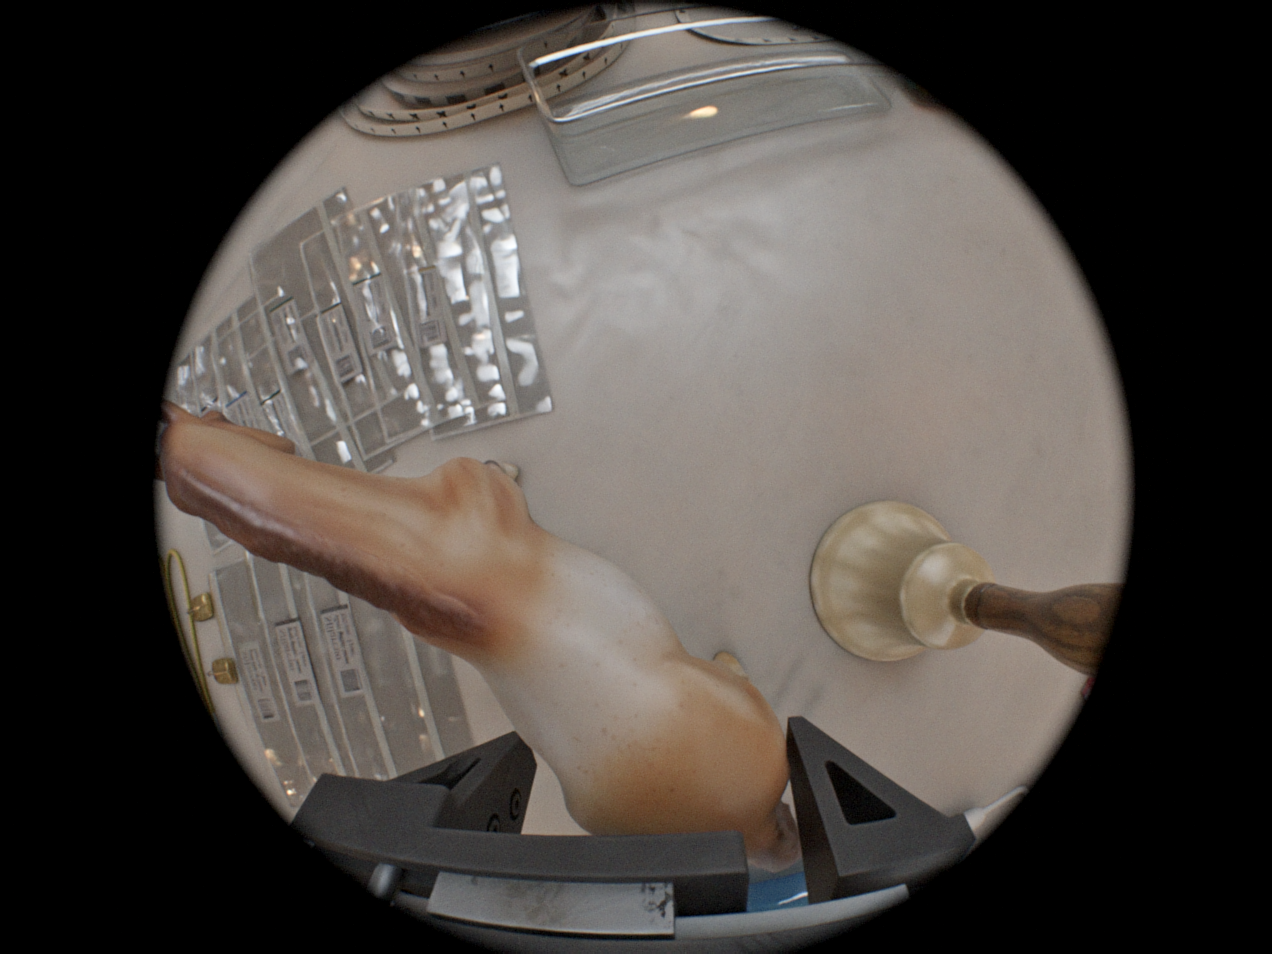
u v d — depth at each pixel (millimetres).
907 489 214
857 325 222
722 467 218
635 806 85
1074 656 88
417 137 240
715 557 214
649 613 109
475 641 92
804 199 228
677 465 218
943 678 206
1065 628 92
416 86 229
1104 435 212
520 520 115
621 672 93
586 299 227
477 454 222
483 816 88
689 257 227
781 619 211
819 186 229
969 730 203
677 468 218
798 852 110
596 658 94
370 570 80
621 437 220
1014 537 210
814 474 216
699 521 216
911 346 220
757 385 220
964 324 220
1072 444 213
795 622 211
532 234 231
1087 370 216
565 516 218
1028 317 219
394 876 63
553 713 92
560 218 231
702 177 231
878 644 193
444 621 88
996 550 210
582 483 219
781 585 212
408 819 69
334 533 79
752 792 92
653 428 220
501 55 213
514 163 235
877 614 178
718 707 93
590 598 103
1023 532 210
